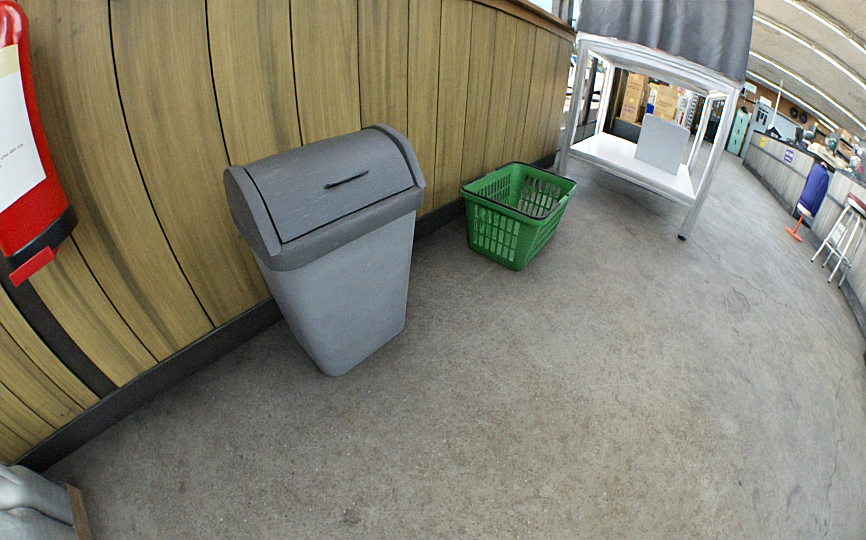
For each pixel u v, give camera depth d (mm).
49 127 188
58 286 282
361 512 418
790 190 2091
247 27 388
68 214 223
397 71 695
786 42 1286
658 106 2630
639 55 951
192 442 467
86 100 229
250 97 472
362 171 450
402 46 662
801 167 1779
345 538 373
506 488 457
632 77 2624
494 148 1230
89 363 370
